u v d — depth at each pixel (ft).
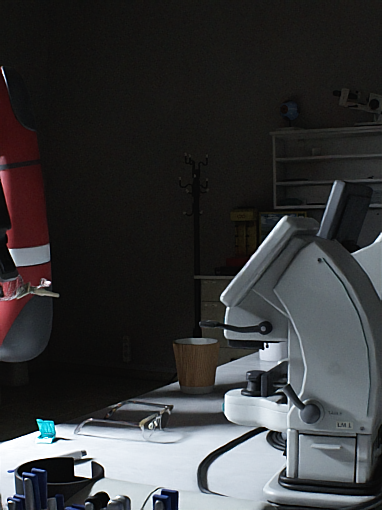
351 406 2.913
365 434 2.919
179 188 18.017
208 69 17.580
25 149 4.012
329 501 2.895
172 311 18.184
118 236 18.859
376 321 3.031
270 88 16.861
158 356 18.398
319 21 16.256
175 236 18.097
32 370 19.316
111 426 4.344
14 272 2.457
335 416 2.938
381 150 15.690
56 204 19.758
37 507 1.562
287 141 16.687
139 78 18.477
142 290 18.566
